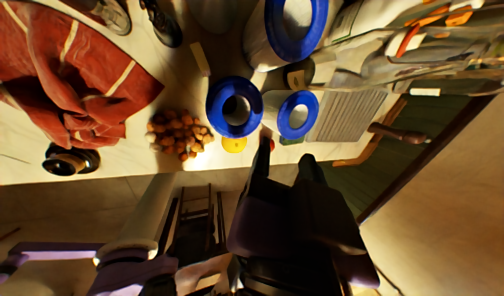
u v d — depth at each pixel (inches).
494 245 23.79
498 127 23.20
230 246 2.97
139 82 9.16
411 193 34.94
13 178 9.64
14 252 10.55
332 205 2.57
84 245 13.41
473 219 26.01
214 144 13.98
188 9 8.09
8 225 41.30
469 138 26.25
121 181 46.52
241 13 9.02
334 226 2.21
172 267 13.07
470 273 26.31
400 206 37.17
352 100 16.21
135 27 7.76
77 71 7.86
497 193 23.49
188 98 10.81
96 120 8.64
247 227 2.49
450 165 28.70
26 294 60.84
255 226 2.55
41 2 6.20
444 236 29.68
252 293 2.29
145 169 12.90
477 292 25.45
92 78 8.24
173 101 10.57
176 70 9.56
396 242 38.14
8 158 8.93
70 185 41.40
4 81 6.68
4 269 9.73
